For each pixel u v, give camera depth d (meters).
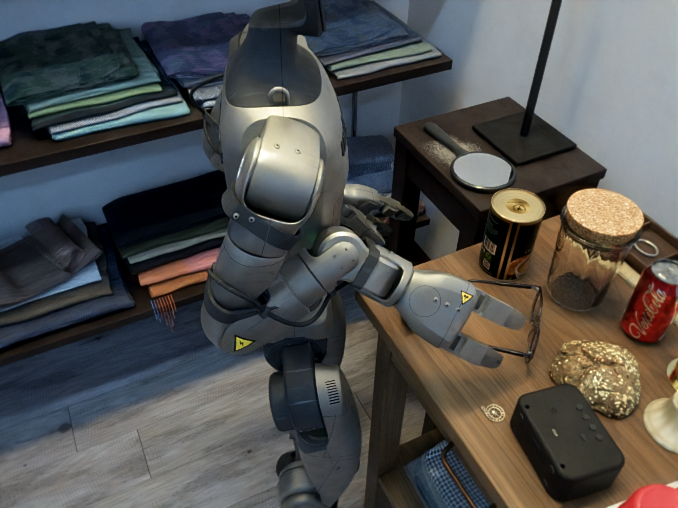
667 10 0.985
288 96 0.639
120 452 1.581
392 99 1.828
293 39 0.656
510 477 0.752
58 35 1.238
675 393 0.781
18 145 1.102
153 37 1.285
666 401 0.796
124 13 1.345
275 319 0.686
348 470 1.026
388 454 1.244
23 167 1.078
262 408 1.679
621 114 1.127
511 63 1.354
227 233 0.647
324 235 0.716
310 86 0.672
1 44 1.205
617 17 1.073
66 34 1.243
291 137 0.617
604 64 1.128
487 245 0.972
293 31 0.641
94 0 1.302
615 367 0.824
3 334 1.323
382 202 1.138
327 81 0.727
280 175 0.593
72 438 1.608
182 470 1.548
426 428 1.556
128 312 1.414
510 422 0.800
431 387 0.845
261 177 0.590
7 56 1.182
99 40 1.239
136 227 1.478
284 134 0.616
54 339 1.355
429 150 1.169
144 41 1.355
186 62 1.213
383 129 1.886
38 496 1.495
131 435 1.616
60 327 1.360
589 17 1.127
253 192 0.596
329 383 0.901
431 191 1.190
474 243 1.097
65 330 1.374
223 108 0.670
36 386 1.721
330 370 0.919
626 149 1.140
